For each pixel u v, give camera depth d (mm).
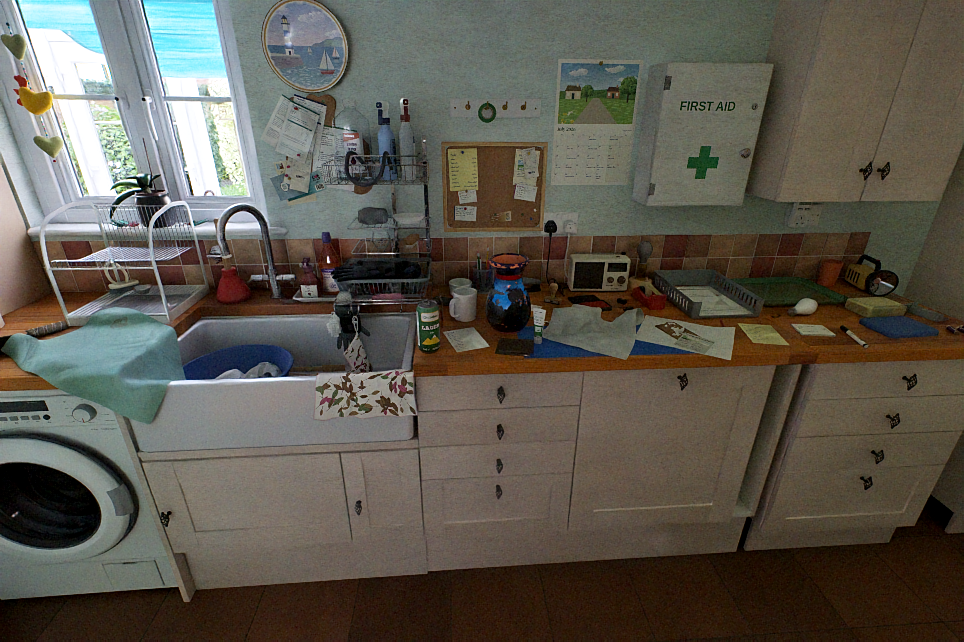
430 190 1763
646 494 1632
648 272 1960
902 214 1955
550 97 1668
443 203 1772
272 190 1719
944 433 1618
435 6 1531
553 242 1875
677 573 1767
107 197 1783
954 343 1473
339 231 1798
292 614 1612
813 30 1458
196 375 1570
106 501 1449
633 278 1890
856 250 1995
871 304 1690
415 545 1690
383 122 1542
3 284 1603
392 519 1585
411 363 1421
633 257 1928
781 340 1480
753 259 1977
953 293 1904
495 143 1701
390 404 1361
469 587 1706
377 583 1718
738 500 1780
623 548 1797
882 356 1435
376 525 1589
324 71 1569
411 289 1649
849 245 1984
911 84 1509
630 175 1801
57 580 1624
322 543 1593
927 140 1594
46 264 1447
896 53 1468
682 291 1855
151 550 1605
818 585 1731
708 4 1592
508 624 1586
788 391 1516
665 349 1415
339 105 1625
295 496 1513
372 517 1575
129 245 1750
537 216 1825
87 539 1504
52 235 1692
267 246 1688
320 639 1537
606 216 1858
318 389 1312
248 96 1592
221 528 1541
